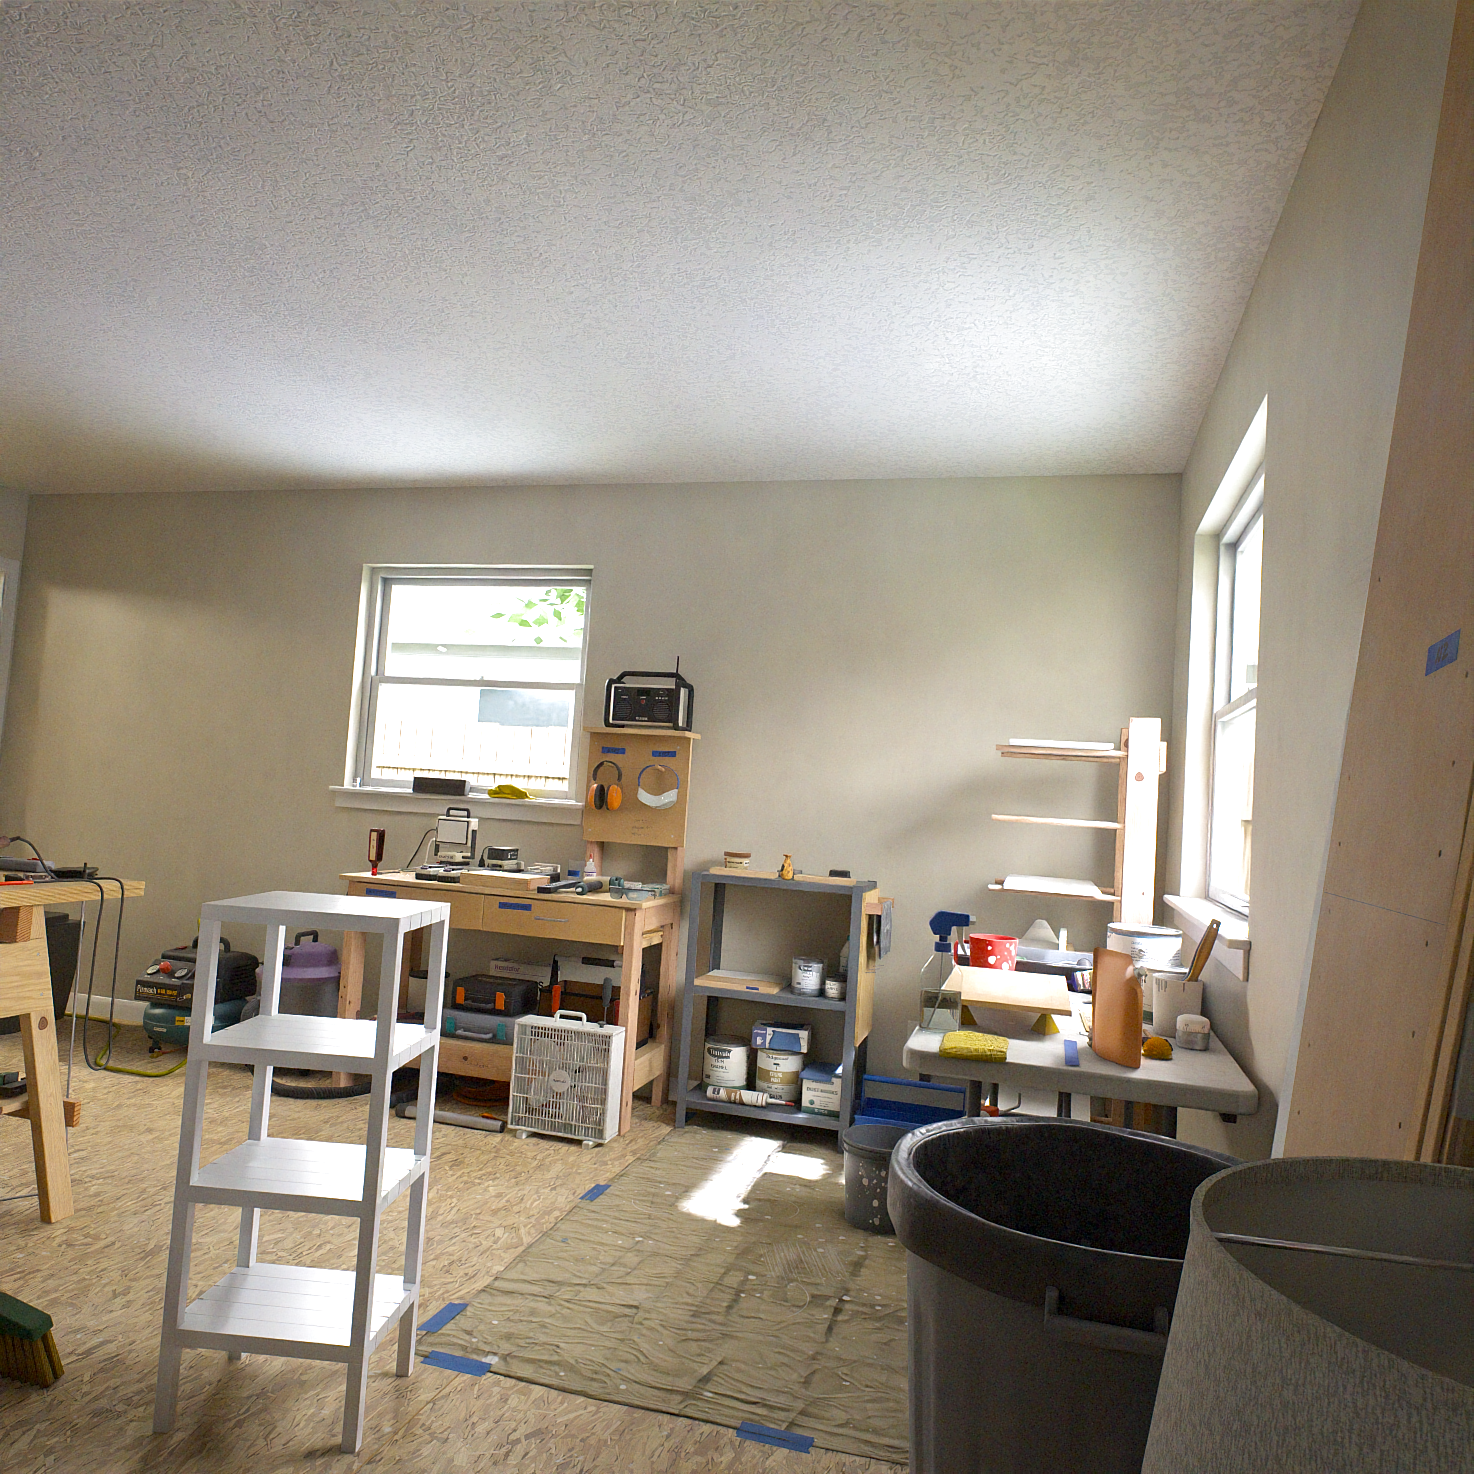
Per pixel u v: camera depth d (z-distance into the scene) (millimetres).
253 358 3382
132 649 5121
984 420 3507
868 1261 2850
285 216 2498
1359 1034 886
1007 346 2941
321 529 4884
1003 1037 2137
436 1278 2596
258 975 4272
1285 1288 441
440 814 4612
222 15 1840
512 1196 3141
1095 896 3315
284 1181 2003
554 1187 3233
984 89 1902
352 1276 2187
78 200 2486
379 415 3843
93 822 5107
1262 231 2296
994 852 3982
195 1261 2603
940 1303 1391
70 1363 2133
